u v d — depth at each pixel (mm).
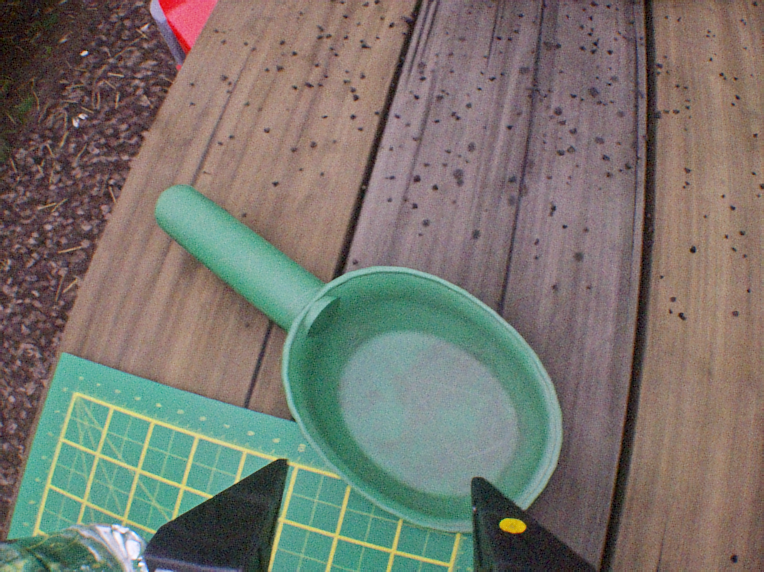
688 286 247
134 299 280
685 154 272
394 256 271
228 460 241
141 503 238
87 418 255
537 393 221
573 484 223
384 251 272
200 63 335
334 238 278
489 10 322
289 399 206
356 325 245
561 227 265
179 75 334
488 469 224
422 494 220
